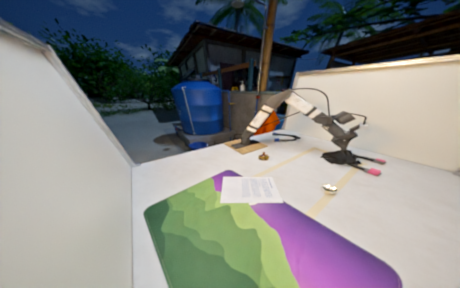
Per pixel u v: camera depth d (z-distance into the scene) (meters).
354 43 2.590
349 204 0.416
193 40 3.139
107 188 0.325
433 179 0.529
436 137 0.574
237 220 0.364
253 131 0.741
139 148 2.318
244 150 0.767
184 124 2.184
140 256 0.288
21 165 0.159
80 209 0.214
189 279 0.251
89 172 0.285
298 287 0.240
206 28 2.640
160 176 0.557
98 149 0.380
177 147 2.348
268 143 0.894
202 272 0.260
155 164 0.647
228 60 3.447
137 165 0.630
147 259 0.283
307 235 0.325
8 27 0.231
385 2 5.066
